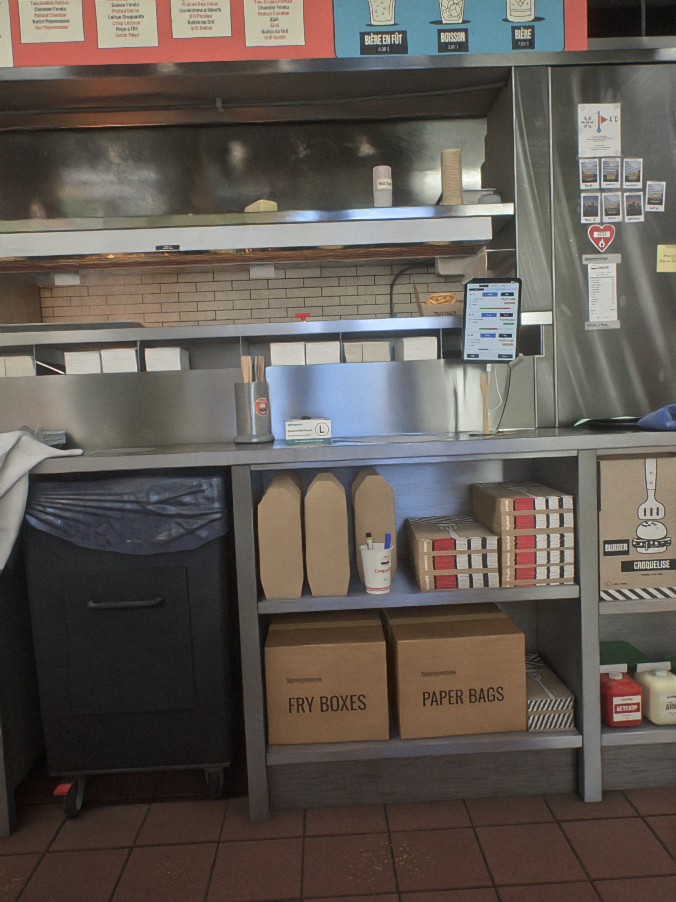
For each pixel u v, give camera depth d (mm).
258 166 3577
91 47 1895
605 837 1558
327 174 3595
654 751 1735
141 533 1637
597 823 1610
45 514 1622
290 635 1757
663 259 1973
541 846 1536
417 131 3590
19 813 1748
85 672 1674
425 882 1438
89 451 1795
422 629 1760
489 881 1433
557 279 1968
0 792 1644
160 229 1926
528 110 1928
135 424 1956
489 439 1617
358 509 1723
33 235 1917
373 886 1432
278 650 1679
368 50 1918
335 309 4729
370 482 1713
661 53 1926
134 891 1448
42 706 1686
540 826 1607
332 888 1432
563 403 1994
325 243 1942
